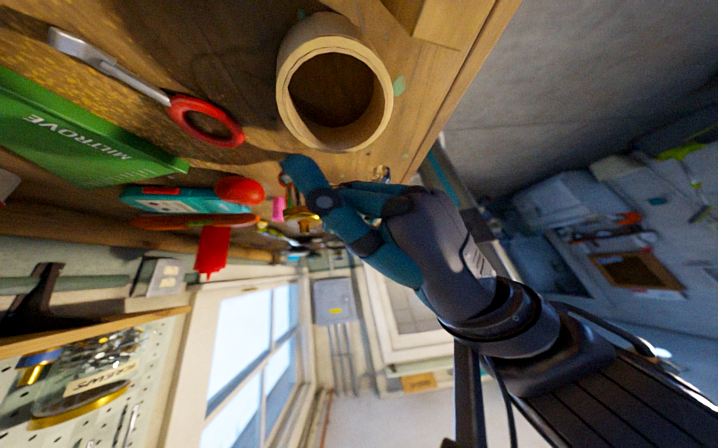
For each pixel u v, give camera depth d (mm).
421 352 1314
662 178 1491
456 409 78
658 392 71
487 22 112
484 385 1201
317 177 67
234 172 232
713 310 1379
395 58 125
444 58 129
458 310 81
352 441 918
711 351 1269
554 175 1951
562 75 811
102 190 237
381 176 169
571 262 2205
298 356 1251
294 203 167
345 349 1391
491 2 66
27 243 245
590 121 1144
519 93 878
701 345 1347
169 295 416
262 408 780
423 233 69
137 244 356
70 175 195
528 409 87
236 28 101
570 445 77
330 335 1433
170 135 166
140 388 319
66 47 96
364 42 93
